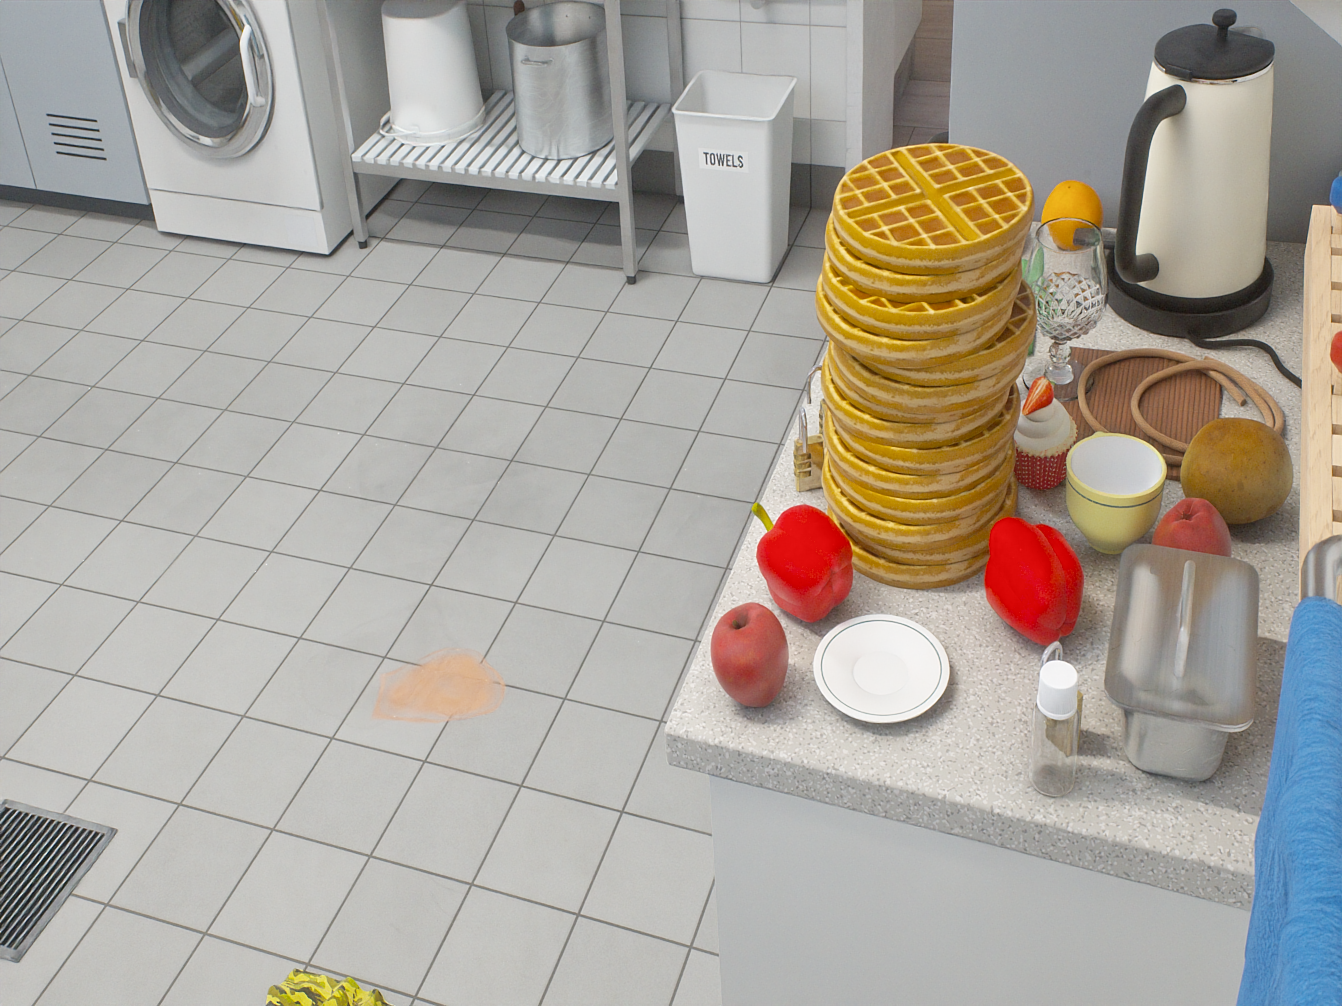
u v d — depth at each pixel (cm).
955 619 130.8
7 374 380.5
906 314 121.7
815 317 368.8
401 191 442.9
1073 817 113.2
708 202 377.7
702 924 234.0
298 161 402.0
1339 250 132.2
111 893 249.9
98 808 264.7
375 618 296.8
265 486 334.4
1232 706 110.2
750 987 133.9
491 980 229.7
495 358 367.4
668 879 241.2
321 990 230.2
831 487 136.4
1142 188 153.1
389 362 370.2
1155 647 116.2
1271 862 71.5
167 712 281.6
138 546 321.6
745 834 125.8
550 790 258.0
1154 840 111.1
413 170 399.1
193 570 313.6
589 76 383.5
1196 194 155.8
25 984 237.9
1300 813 68.8
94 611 306.2
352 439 345.7
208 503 331.3
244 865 251.7
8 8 419.4
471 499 324.1
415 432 345.7
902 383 125.6
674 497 318.3
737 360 357.1
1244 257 158.7
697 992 224.8
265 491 333.0
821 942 128.1
